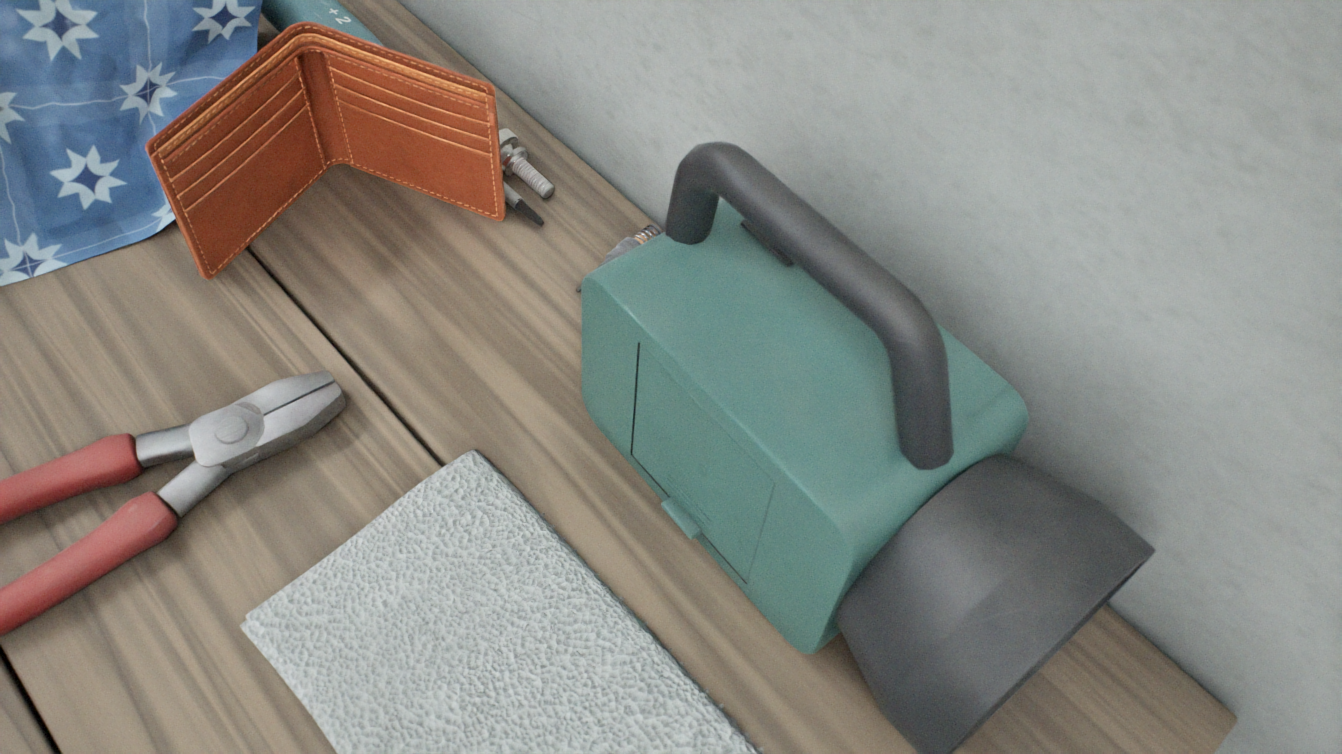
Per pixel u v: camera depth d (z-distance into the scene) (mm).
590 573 373
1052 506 301
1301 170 254
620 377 367
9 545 368
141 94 468
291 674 342
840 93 357
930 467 307
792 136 387
